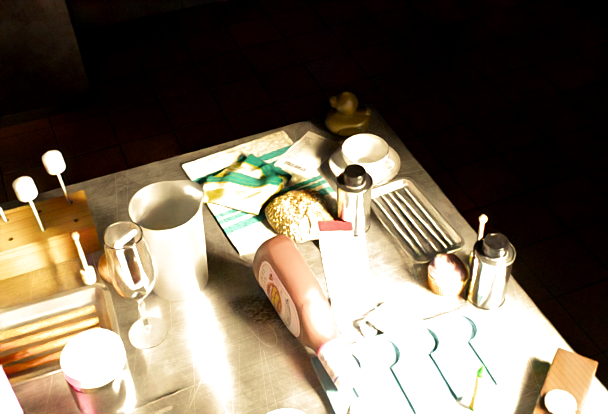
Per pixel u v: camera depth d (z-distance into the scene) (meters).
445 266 1.196
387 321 1.176
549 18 3.441
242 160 1.460
